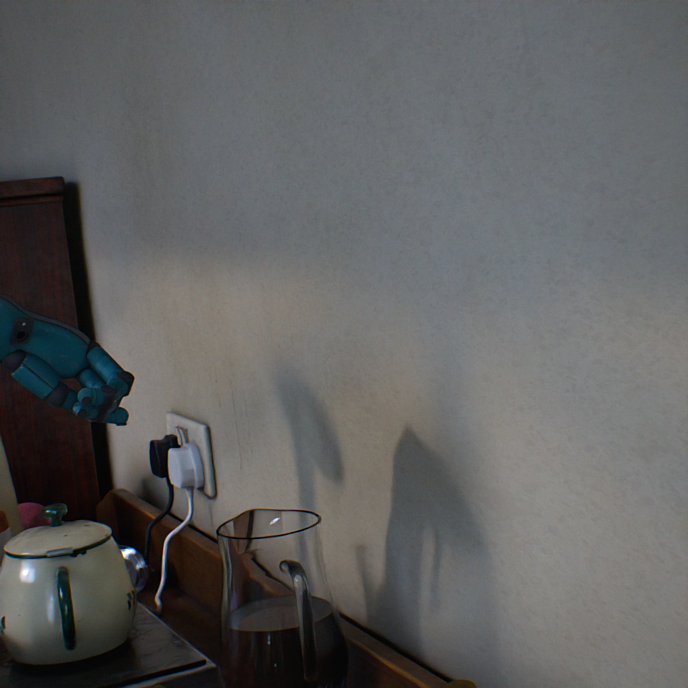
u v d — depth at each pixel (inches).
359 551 54.25
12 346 40.94
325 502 56.60
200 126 63.33
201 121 63.11
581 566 40.31
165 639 57.71
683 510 35.70
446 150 43.77
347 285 51.74
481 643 46.41
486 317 43.03
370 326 50.49
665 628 37.15
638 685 38.67
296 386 57.60
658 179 34.67
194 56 62.68
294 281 56.19
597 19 35.99
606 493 38.64
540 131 38.97
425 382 47.28
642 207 35.39
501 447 43.36
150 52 68.02
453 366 45.36
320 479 56.72
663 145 34.33
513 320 41.65
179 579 70.46
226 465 66.87
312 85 51.97
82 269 85.49
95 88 77.26
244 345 62.36
